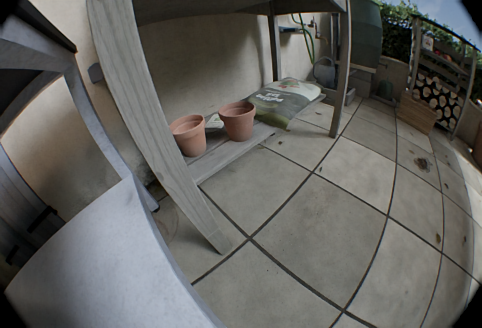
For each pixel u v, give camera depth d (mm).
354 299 240
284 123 499
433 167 459
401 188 464
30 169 230
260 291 337
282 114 506
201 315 158
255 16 675
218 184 682
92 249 237
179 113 701
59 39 86
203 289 354
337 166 654
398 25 776
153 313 151
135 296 171
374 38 843
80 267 189
